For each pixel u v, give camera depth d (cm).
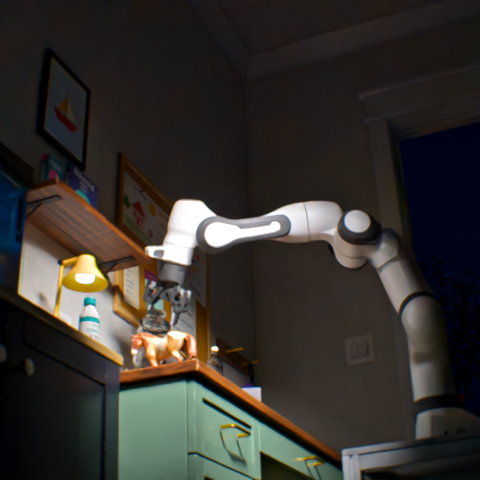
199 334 318.3
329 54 428.6
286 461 223.4
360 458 189.0
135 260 250.0
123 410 182.8
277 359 371.3
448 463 205.9
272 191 409.2
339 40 425.8
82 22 281.8
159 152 321.6
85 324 178.4
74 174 232.2
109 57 296.6
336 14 414.0
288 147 416.1
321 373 360.2
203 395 181.8
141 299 279.3
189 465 171.3
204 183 359.9
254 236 224.8
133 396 183.3
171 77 349.2
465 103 388.8
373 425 341.3
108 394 170.6
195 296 322.0
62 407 154.8
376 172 387.9
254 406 205.4
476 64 386.9
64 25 269.1
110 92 291.8
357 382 352.0
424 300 210.0
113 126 288.8
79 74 272.5
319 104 419.5
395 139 407.4
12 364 142.2
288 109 425.9
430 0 405.5
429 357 215.7
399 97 399.5
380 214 378.1
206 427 181.1
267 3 405.6
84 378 164.4
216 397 188.3
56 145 247.0
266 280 390.1
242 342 362.9
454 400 204.1
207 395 183.8
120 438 180.2
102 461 163.6
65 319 233.8
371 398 346.5
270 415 214.7
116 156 286.3
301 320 374.5
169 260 230.0
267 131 425.4
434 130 408.5
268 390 366.8
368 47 421.5
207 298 332.0
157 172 316.0
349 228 223.1
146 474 174.1
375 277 368.6
